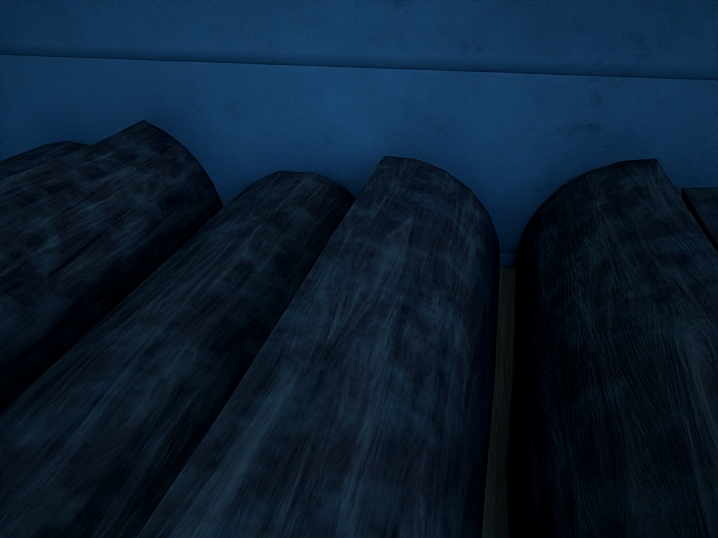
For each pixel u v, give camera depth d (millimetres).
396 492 203
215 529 167
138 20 491
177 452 243
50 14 508
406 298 293
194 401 262
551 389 276
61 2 501
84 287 378
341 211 459
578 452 232
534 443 265
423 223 367
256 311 325
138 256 432
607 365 255
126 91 524
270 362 235
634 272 306
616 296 295
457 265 351
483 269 385
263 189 457
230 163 532
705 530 174
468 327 317
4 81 551
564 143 452
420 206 387
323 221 429
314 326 258
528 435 275
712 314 253
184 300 315
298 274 372
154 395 257
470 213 426
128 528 212
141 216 450
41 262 359
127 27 496
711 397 214
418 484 213
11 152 587
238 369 292
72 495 210
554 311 331
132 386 257
